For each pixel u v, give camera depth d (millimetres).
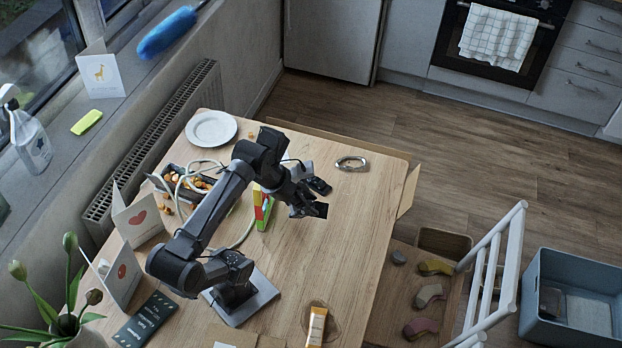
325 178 1440
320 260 1255
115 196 1177
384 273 1564
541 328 1765
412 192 1780
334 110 2749
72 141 1319
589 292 2033
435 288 1508
